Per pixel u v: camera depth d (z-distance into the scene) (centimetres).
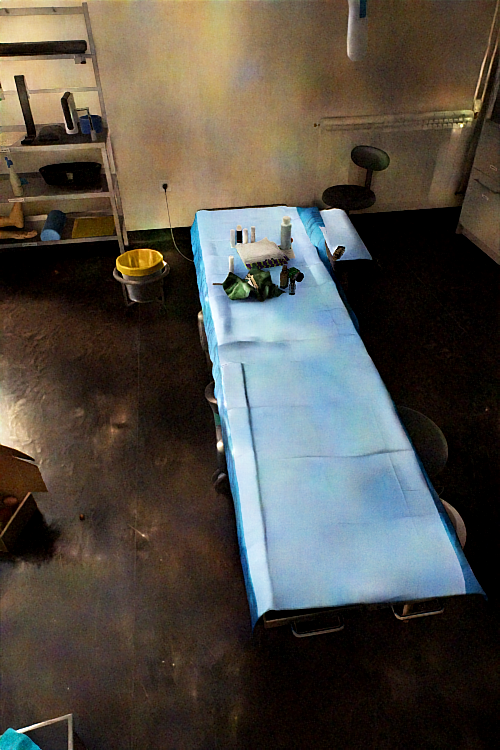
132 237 417.6
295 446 149.7
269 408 160.1
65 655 168.6
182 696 158.7
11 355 299.8
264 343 181.2
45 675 163.9
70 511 213.2
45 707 156.8
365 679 161.8
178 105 363.2
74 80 343.9
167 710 155.7
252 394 164.5
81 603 182.3
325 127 377.3
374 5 344.5
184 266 386.3
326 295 202.9
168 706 156.6
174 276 374.0
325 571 123.0
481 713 154.1
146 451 239.1
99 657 167.9
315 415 158.3
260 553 126.3
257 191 410.7
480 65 378.6
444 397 266.4
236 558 195.4
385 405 161.0
